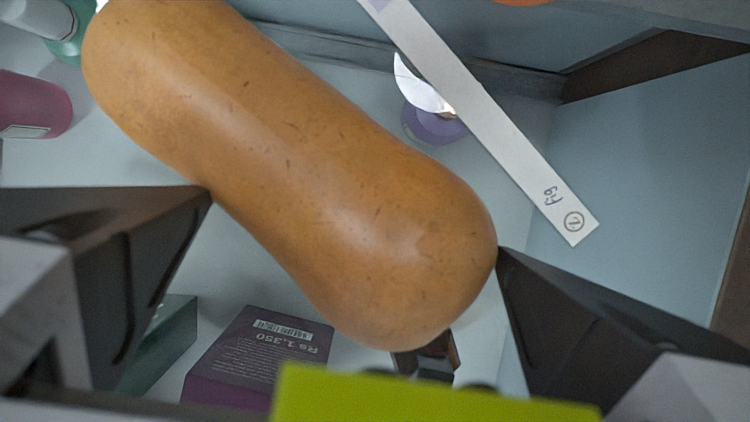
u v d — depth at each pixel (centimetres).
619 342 7.4
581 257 27.8
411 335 10.4
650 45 24.6
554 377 9.0
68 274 5.3
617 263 23.9
